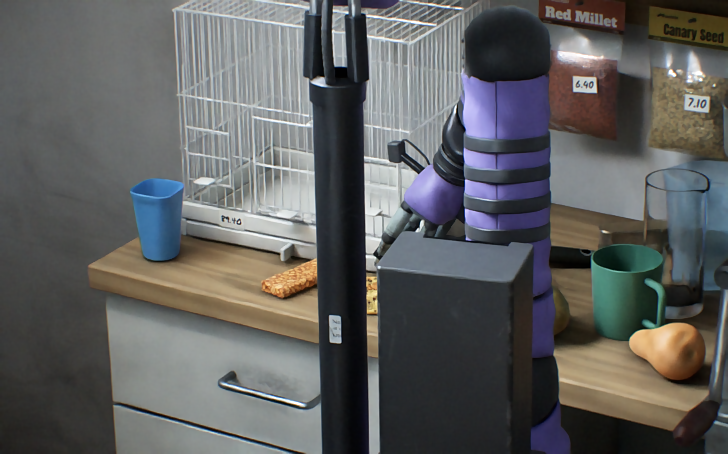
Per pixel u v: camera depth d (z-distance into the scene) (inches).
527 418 87.24
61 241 145.29
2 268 149.03
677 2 115.22
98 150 140.82
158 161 138.51
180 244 118.78
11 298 149.58
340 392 91.84
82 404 149.54
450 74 114.22
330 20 85.33
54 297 147.42
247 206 122.99
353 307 90.44
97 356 147.23
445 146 105.62
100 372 147.60
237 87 114.98
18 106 143.12
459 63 114.98
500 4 121.62
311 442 113.48
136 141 138.89
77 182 142.72
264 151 126.35
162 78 136.01
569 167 122.93
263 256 117.09
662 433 124.88
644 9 116.37
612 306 106.14
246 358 113.81
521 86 90.80
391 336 84.46
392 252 84.66
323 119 87.32
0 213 147.33
